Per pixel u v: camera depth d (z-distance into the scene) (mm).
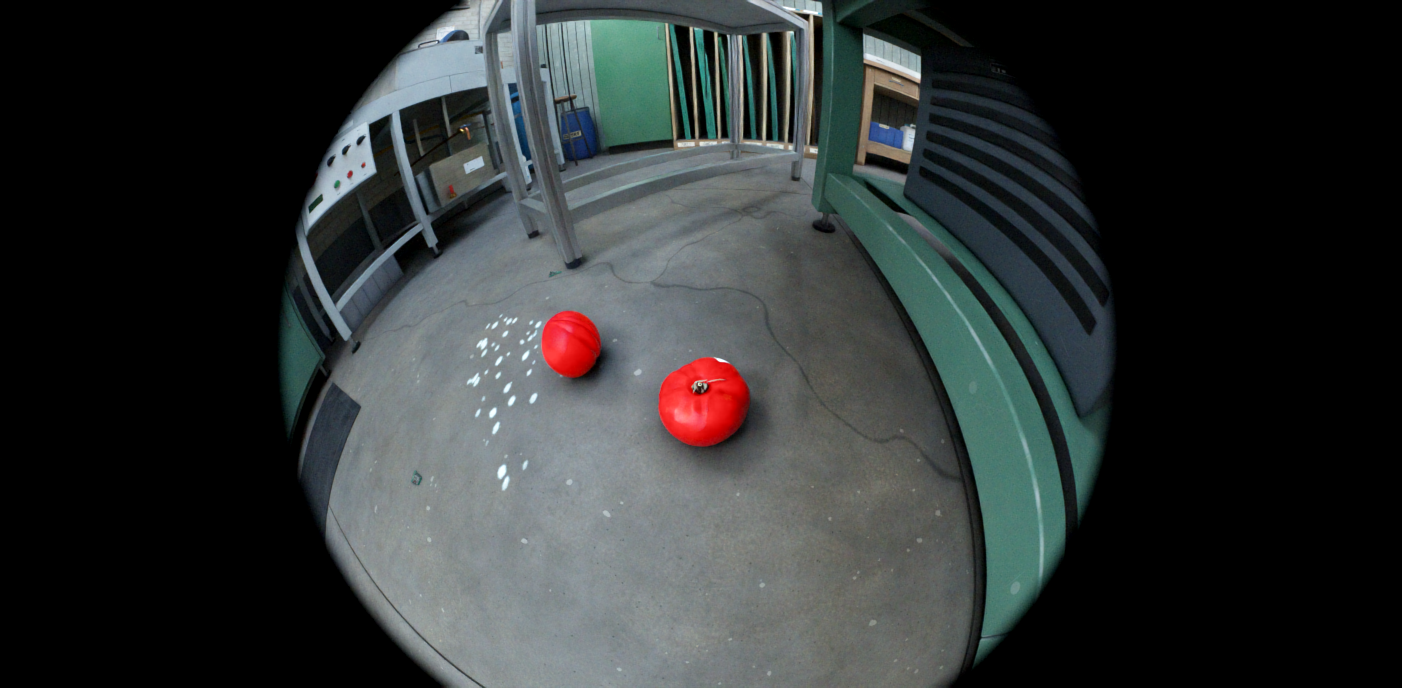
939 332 236
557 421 343
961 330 199
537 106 341
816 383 367
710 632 177
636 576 218
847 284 526
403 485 247
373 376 406
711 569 223
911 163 397
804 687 118
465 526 231
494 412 350
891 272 339
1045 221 118
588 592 202
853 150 512
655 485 286
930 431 296
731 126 1121
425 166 1040
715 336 437
